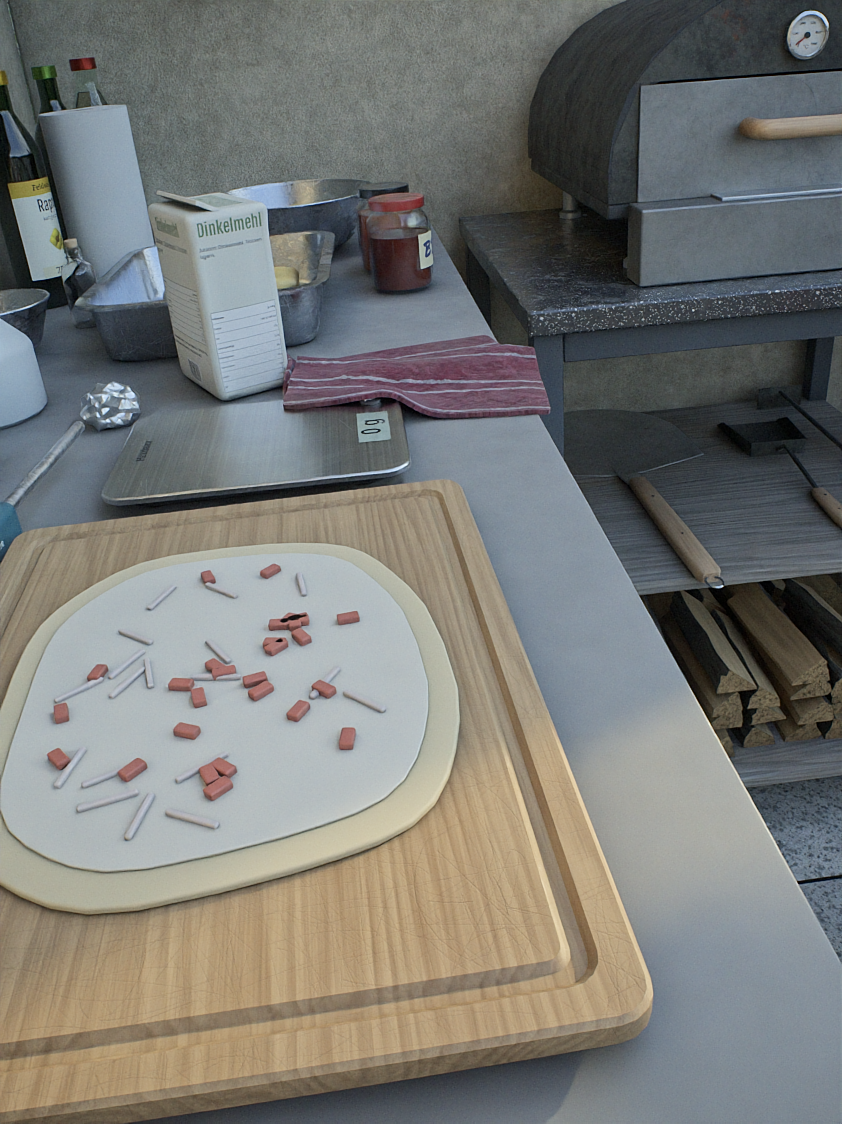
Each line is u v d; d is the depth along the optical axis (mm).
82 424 762
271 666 447
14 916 333
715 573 1250
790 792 1624
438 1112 284
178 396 886
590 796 395
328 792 370
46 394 923
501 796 369
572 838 347
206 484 660
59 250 1220
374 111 1549
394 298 1144
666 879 354
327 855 344
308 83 1520
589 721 437
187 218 777
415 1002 296
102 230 1229
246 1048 283
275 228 1317
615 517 1442
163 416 788
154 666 454
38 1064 286
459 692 428
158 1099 273
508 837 350
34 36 1451
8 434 832
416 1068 280
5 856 354
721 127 1090
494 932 313
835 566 1288
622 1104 281
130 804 372
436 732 399
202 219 781
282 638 460
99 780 383
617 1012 284
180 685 433
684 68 1060
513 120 1574
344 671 439
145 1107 274
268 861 343
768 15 1040
